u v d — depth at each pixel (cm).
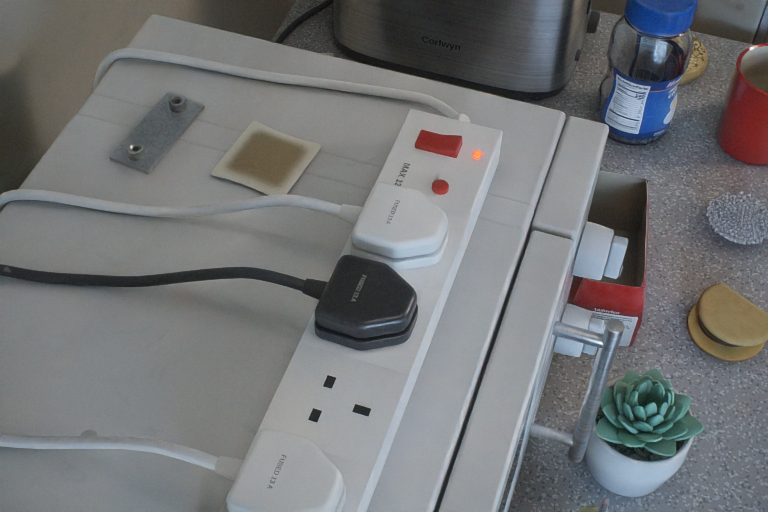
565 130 77.8
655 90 109.1
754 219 106.8
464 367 64.6
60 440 59.0
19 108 89.7
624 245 78.4
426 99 77.9
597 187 103.6
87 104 78.1
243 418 62.1
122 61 81.1
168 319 66.4
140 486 59.3
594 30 121.3
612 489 88.7
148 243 70.1
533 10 109.8
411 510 58.8
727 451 92.3
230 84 79.8
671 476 87.0
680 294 102.8
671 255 105.8
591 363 97.7
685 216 109.0
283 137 75.9
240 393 63.2
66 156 74.8
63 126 97.3
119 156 74.5
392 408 59.2
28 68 89.4
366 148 75.9
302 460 54.6
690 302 102.2
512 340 66.2
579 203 73.3
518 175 74.6
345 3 117.5
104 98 78.5
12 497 58.8
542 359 68.8
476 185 69.8
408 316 60.7
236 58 81.6
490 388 64.0
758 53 111.6
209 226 71.1
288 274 68.8
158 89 79.3
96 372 63.9
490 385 64.1
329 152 75.6
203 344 65.3
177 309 66.9
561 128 78.0
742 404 95.3
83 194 72.7
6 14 84.5
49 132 95.2
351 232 67.1
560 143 77.0
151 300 67.3
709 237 107.3
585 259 78.6
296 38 125.0
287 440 55.3
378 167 74.8
